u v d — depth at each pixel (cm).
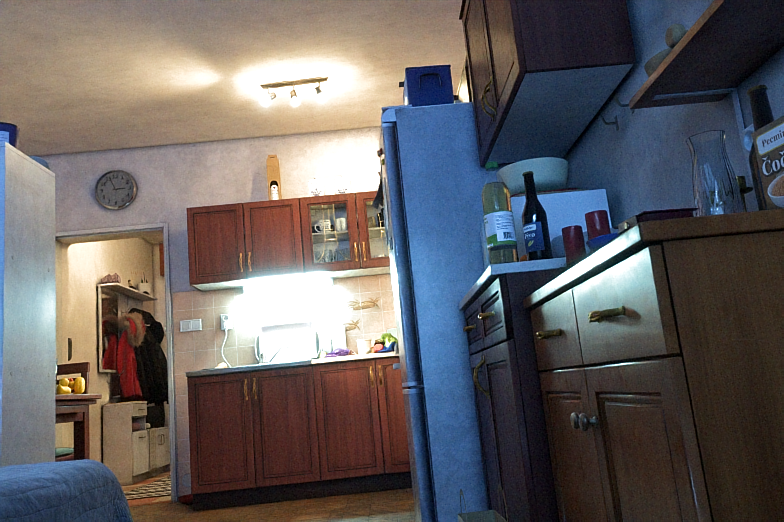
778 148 101.8
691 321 89.8
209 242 475.6
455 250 257.9
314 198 482.0
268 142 523.1
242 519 371.5
